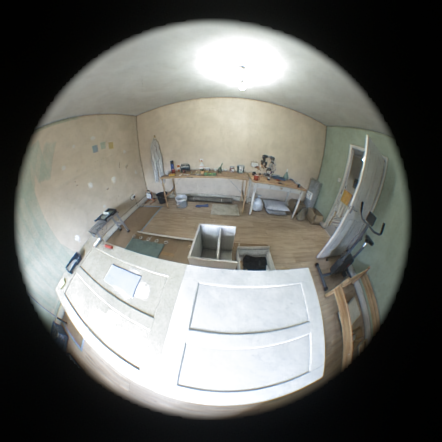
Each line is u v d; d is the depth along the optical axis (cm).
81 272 41.0
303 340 19.9
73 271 37.8
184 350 24.6
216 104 151.8
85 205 109.2
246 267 100.3
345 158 94.4
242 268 101.5
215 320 37.4
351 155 76.4
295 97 75.7
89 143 83.5
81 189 96.0
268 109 140.1
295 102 91.1
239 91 109.8
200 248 115.4
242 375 13.5
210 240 119.6
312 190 199.1
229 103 147.4
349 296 54.1
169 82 72.4
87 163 95.2
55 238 47.7
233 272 57.6
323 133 128.0
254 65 36.5
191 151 221.5
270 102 127.4
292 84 47.5
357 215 69.0
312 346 14.3
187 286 50.8
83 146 73.9
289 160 197.5
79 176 86.2
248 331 31.9
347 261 69.3
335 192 143.8
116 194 182.8
